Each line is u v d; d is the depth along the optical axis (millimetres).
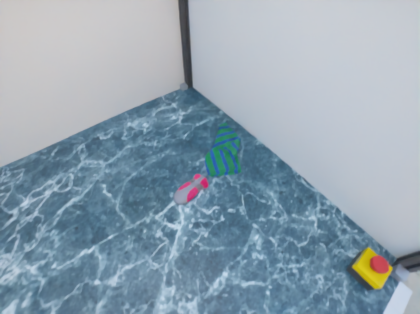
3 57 543
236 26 630
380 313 452
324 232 584
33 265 501
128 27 707
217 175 709
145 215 611
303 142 640
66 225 576
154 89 949
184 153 769
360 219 582
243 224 602
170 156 759
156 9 726
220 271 517
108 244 549
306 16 445
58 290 468
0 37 517
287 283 497
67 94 714
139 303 461
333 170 591
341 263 526
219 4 637
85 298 460
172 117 896
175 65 938
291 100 603
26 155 741
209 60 832
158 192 663
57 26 575
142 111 920
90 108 806
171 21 792
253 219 612
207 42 785
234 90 798
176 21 805
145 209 623
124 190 663
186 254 543
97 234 565
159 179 695
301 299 472
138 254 536
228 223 603
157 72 903
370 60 384
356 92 438
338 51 427
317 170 644
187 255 541
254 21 567
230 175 712
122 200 639
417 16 304
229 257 540
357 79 423
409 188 430
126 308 452
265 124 747
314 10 424
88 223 584
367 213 552
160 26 779
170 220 604
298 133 641
